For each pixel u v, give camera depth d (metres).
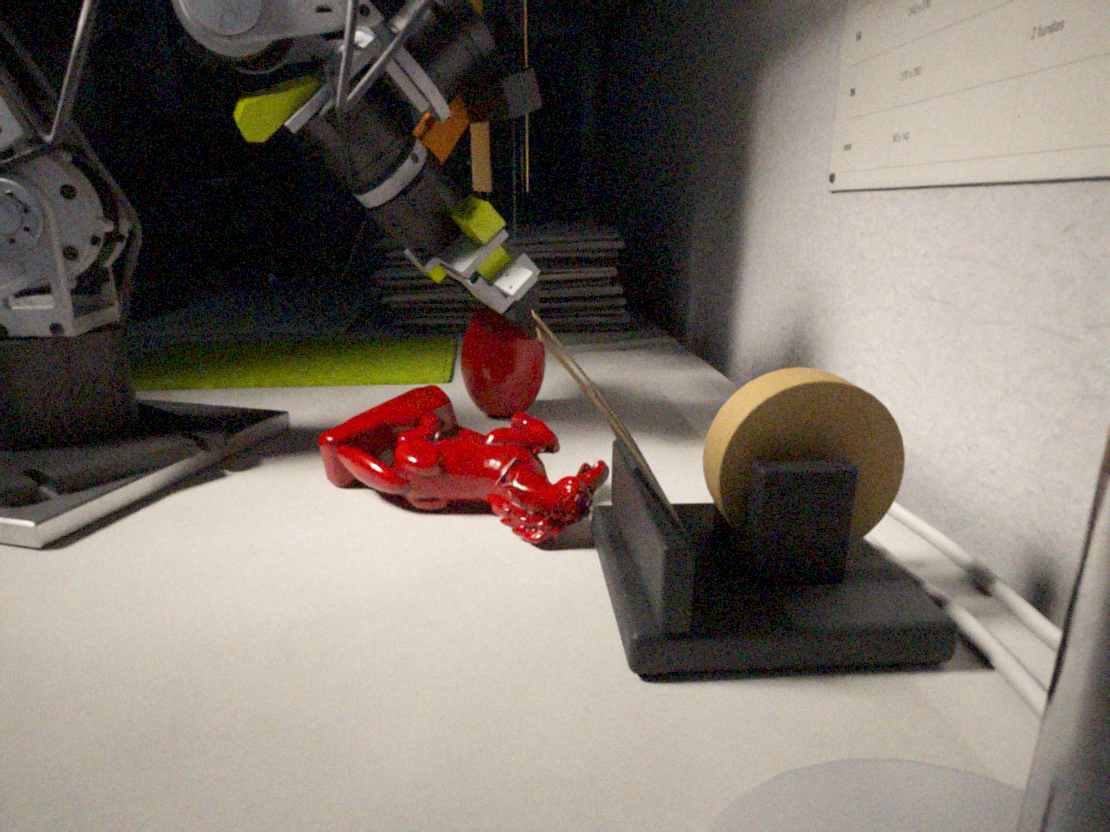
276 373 0.718
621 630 0.274
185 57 3.534
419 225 0.483
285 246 4.855
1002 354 0.354
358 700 0.249
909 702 0.250
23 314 0.417
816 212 0.563
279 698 0.250
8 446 0.421
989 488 0.365
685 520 0.348
